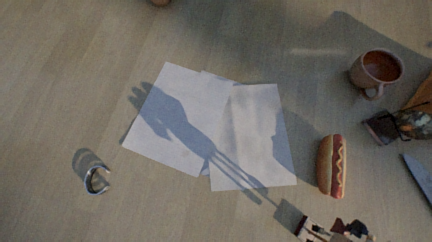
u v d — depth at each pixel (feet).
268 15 1.936
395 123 1.404
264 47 1.817
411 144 1.544
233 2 1.985
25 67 1.734
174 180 1.447
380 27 1.895
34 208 1.382
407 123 1.315
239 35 1.857
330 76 1.727
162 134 1.547
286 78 1.718
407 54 1.802
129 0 1.985
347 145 1.537
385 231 1.355
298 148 1.527
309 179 1.456
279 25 1.898
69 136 1.544
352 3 1.988
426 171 1.454
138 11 1.941
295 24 1.903
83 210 1.379
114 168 1.470
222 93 1.655
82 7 1.952
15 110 1.608
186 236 1.334
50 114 1.599
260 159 1.493
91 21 1.899
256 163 1.479
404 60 1.782
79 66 1.742
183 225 1.355
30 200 1.398
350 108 1.634
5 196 1.405
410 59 1.785
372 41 1.845
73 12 1.931
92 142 1.530
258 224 1.360
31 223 1.353
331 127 1.582
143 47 1.808
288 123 1.590
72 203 1.393
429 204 1.411
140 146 1.521
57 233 1.334
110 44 1.817
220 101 1.636
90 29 1.869
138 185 1.434
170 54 1.786
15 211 1.375
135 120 1.581
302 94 1.671
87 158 1.491
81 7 1.952
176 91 1.668
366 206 1.402
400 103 1.651
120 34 1.853
